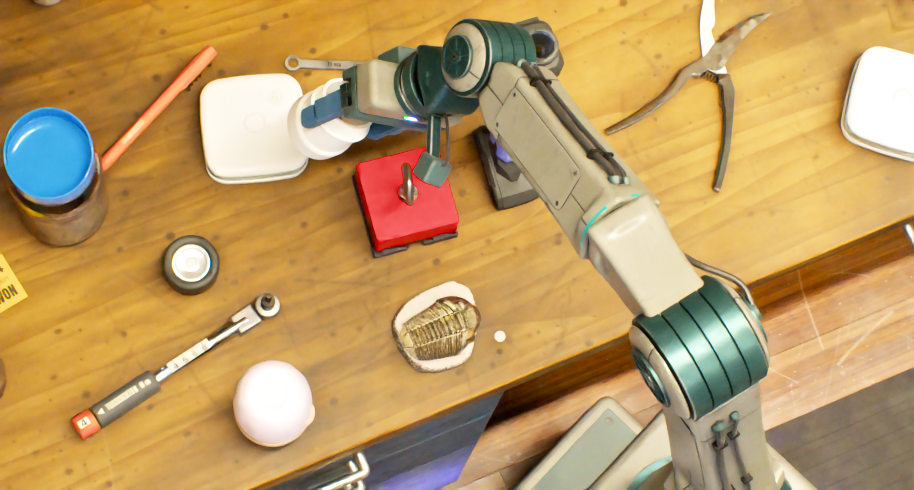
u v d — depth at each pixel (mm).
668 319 1758
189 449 2255
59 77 2349
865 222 2384
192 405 2268
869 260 3325
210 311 2295
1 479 2231
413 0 2407
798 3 2446
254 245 2318
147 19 2375
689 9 2432
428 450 2674
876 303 3307
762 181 2386
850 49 2436
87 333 2278
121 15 2374
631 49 2414
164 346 2281
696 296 1766
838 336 3289
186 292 2268
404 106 2017
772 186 2386
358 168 2291
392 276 2322
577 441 2950
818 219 2380
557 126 1858
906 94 2390
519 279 2333
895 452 3244
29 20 2363
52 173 2146
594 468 2942
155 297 2294
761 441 1908
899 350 3291
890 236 3338
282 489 2475
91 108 2343
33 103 2339
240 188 2333
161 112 2334
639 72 2407
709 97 2407
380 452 2522
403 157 2297
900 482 3232
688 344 1744
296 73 2373
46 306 2282
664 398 1769
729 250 2362
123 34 2368
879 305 3307
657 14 2428
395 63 2032
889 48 2407
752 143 2397
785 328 3285
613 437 2956
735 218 2372
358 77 2024
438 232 2306
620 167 1832
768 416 3247
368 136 2156
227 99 2322
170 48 2369
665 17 2427
